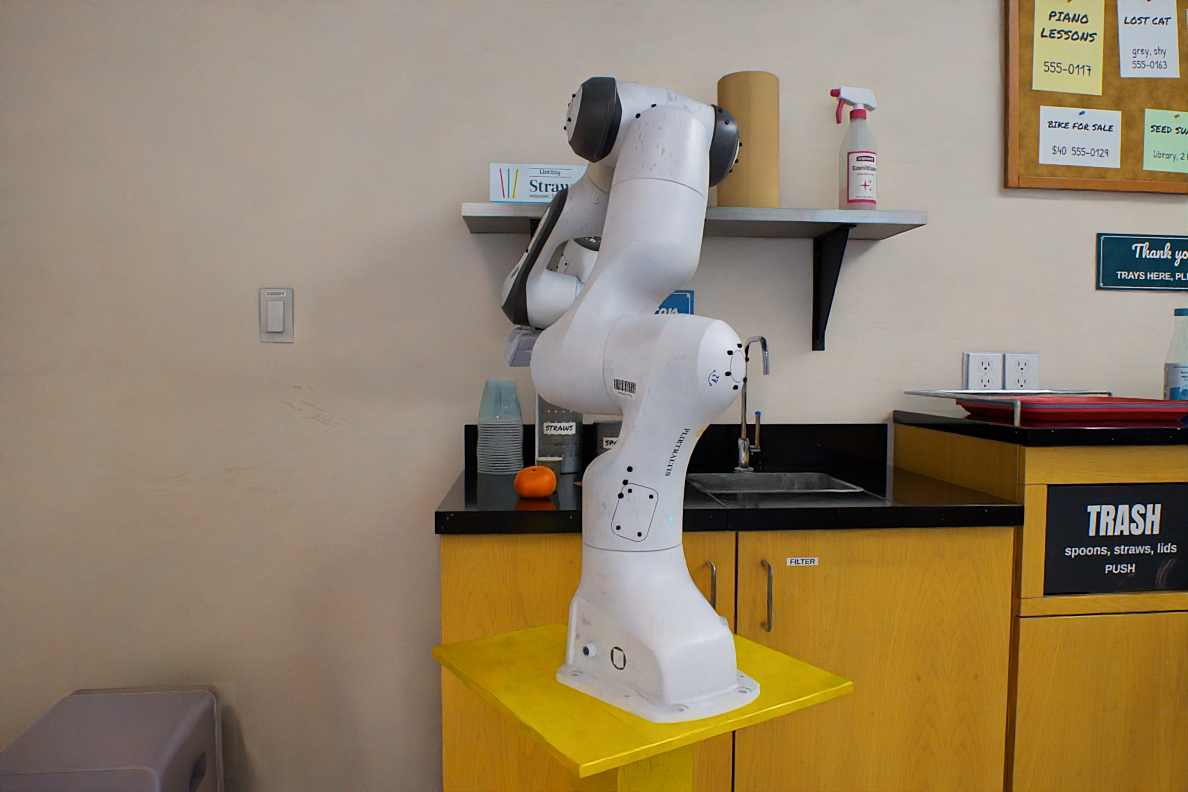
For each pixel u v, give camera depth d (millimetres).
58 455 1711
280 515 1750
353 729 1780
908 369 1837
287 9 1707
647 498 853
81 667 1732
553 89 1754
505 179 1580
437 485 1771
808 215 1582
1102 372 1871
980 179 1831
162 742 1385
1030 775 1357
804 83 1793
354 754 1782
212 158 1709
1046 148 1827
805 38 1789
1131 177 1846
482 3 1736
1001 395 1851
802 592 1294
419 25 1729
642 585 846
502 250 1761
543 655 943
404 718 1787
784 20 1784
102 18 1680
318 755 1777
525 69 1748
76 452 1713
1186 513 1367
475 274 1759
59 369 1704
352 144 1729
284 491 1748
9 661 1720
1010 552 1317
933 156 1821
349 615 1769
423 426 1764
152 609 1738
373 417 1756
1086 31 1823
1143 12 1831
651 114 908
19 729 1727
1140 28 1832
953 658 1317
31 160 1682
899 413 1794
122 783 1294
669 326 830
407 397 1759
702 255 1792
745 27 1779
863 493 1405
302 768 1775
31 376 1700
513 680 867
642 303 924
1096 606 1353
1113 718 1364
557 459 1443
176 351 1720
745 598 1288
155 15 1688
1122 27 1829
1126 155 1843
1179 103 1847
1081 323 1862
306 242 1730
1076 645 1353
